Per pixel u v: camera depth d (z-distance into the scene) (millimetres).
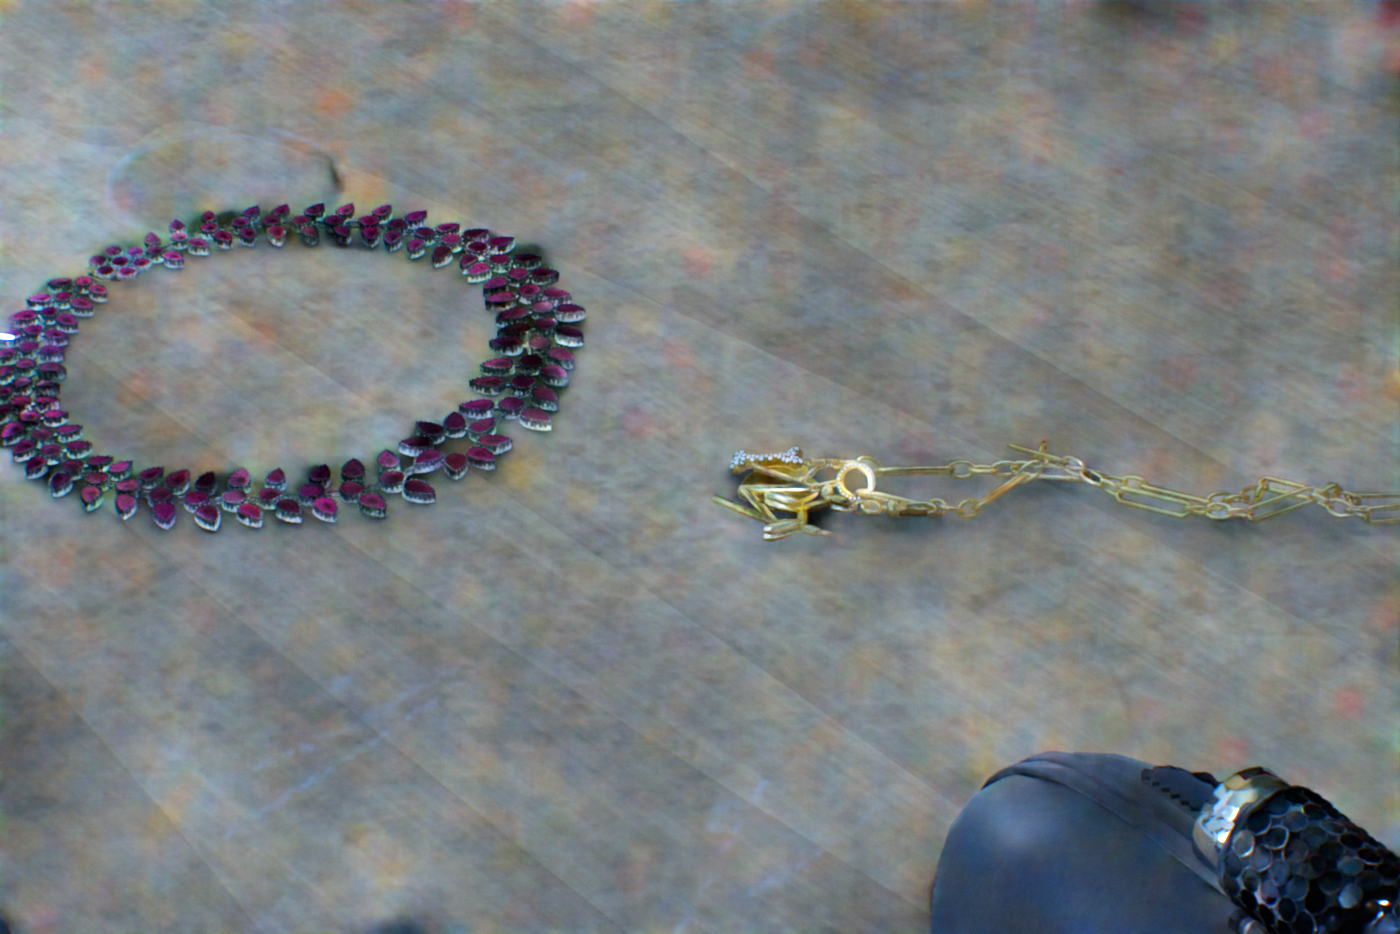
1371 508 917
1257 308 1000
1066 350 983
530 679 872
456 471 932
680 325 992
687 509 926
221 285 1007
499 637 885
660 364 977
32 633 884
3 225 1032
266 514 923
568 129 1074
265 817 832
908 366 977
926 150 1065
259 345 984
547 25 1123
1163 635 886
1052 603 896
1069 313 998
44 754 848
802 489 923
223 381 970
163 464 940
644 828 830
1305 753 851
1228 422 957
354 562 908
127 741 853
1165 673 874
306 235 1020
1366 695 868
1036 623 890
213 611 892
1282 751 851
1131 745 853
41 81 1096
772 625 889
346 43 1114
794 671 875
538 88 1093
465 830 829
